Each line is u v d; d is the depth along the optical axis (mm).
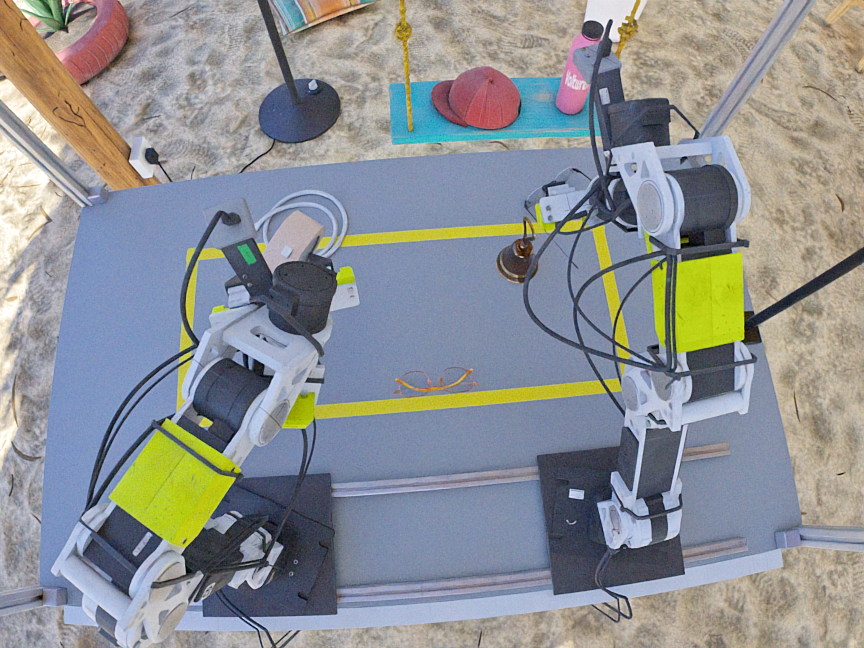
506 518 738
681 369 400
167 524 342
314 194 915
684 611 1307
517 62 1931
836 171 1793
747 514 734
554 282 859
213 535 523
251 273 433
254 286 444
